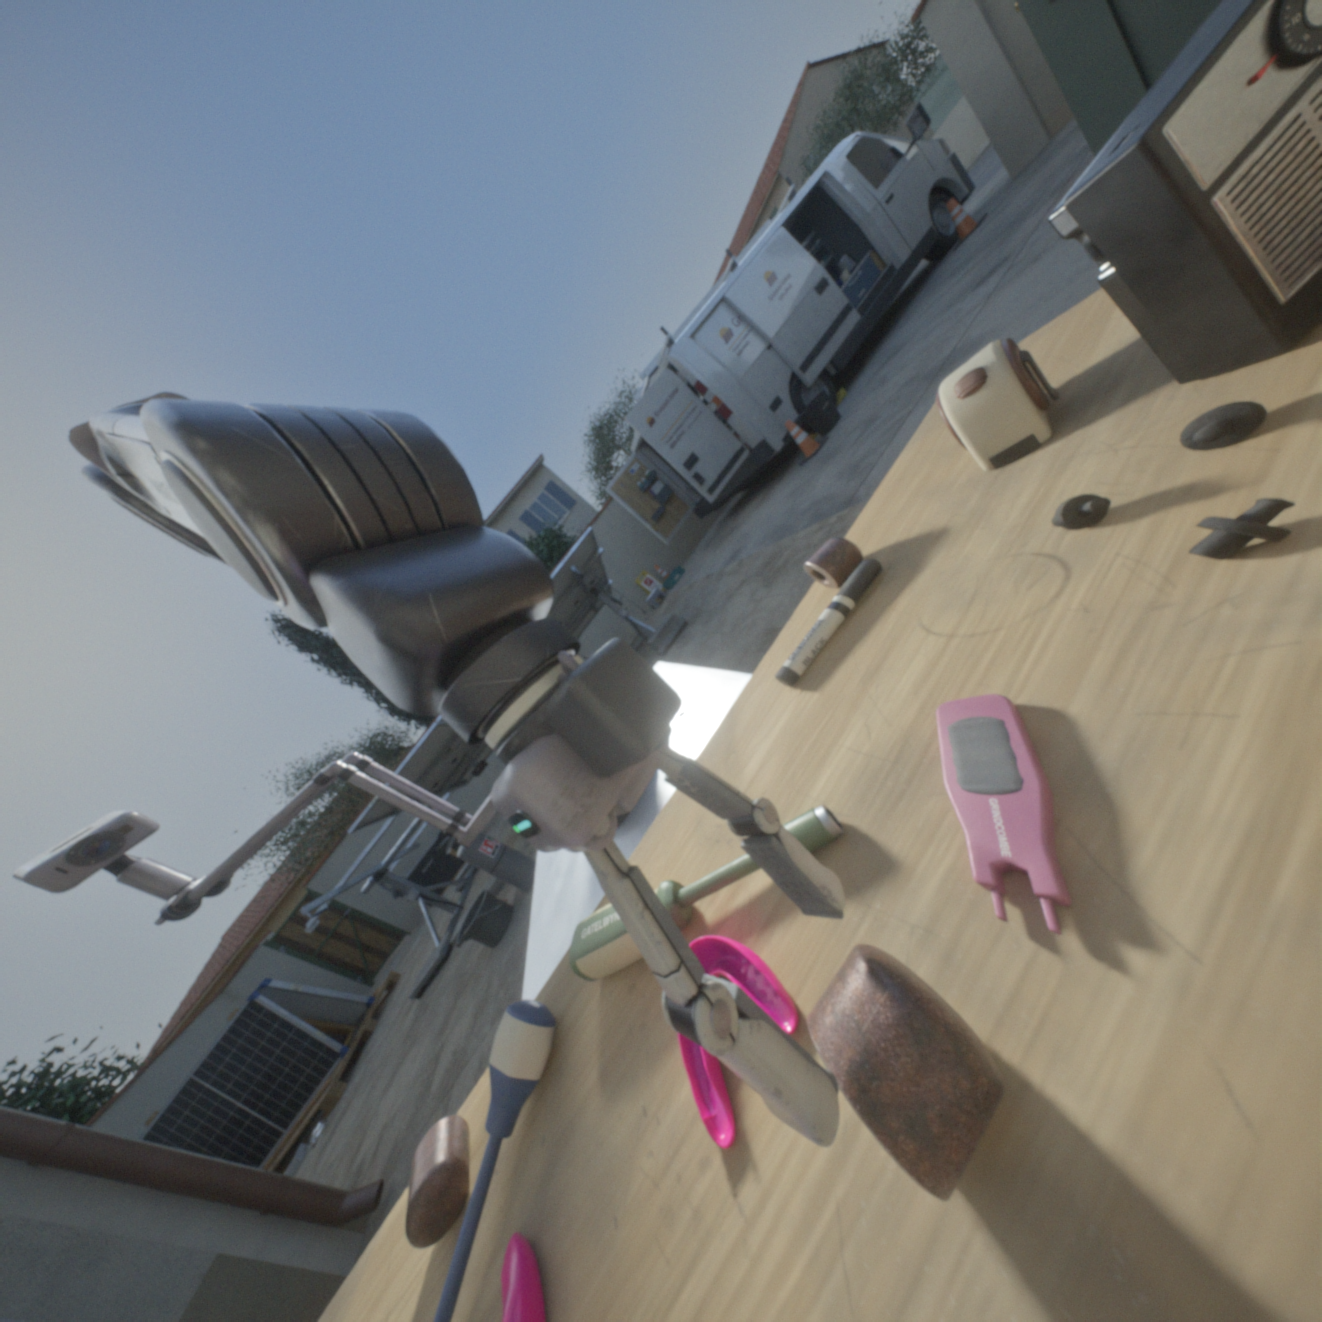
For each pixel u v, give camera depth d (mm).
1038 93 3392
